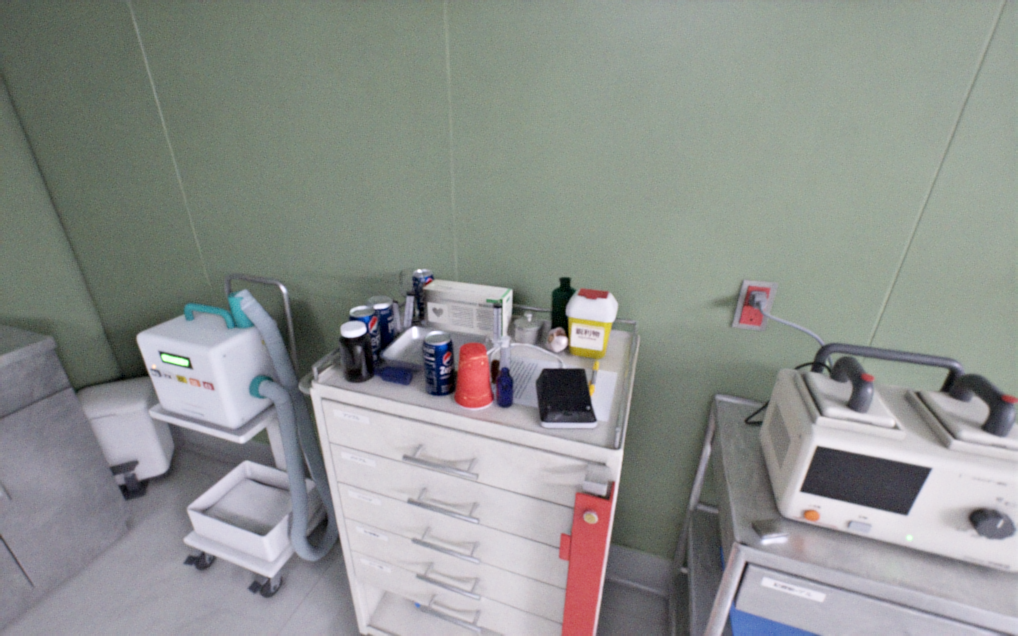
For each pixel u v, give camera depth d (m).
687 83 0.924
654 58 0.926
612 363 1.004
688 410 1.212
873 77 0.825
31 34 1.471
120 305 1.902
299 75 1.208
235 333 1.249
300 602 1.477
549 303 1.224
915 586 0.668
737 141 0.934
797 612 0.726
